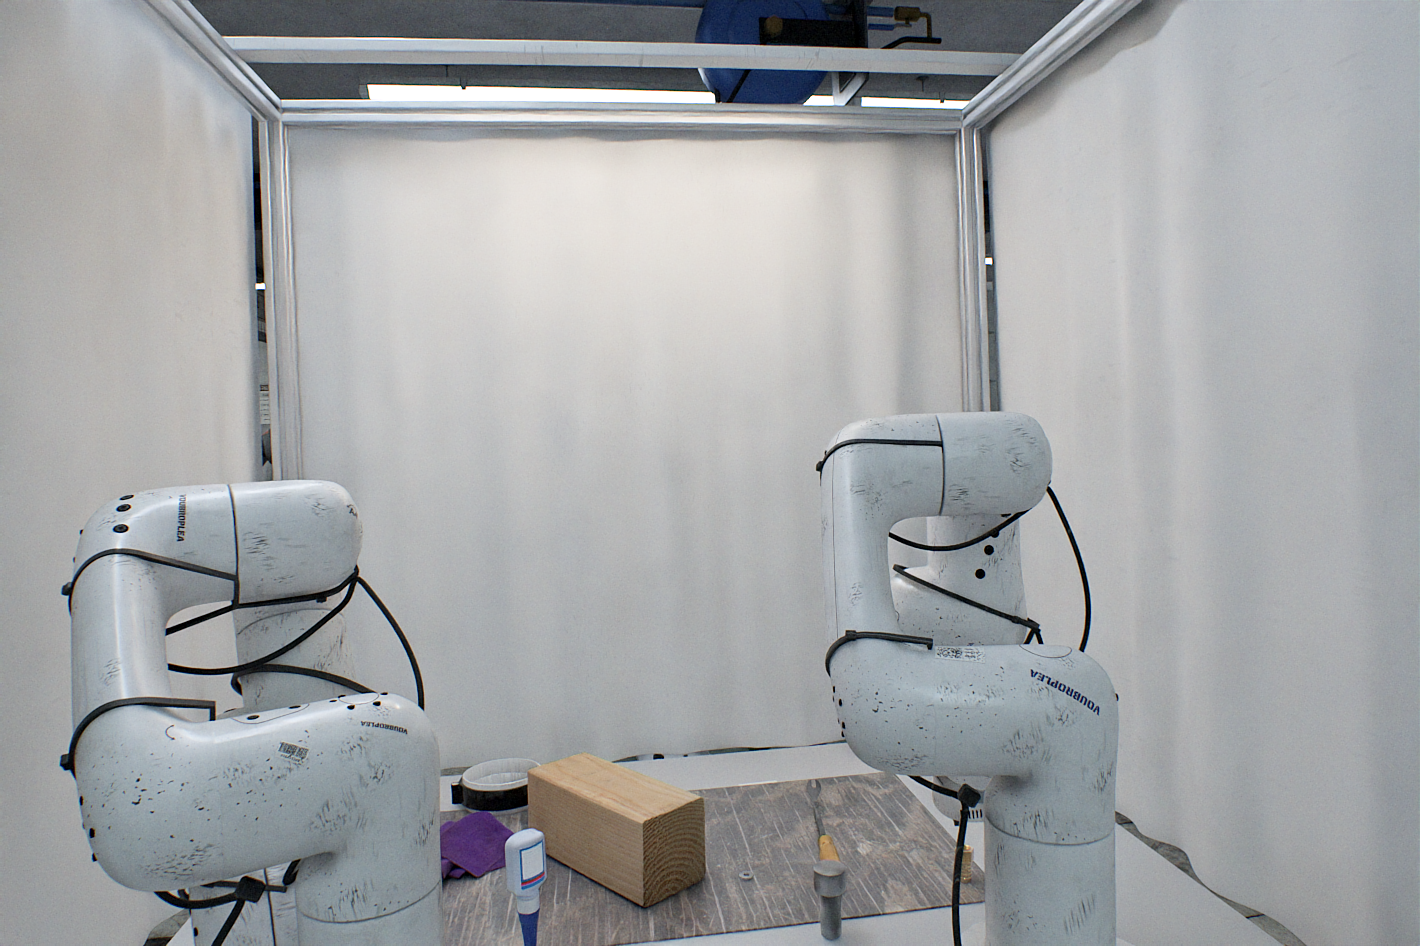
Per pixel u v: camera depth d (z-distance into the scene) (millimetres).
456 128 1212
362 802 455
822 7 2104
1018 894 527
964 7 2334
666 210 1272
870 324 1324
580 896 888
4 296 654
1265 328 785
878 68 1136
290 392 1164
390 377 1225
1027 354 1216
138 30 862
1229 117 813
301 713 467
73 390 733
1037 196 1183
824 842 954
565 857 949
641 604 1290
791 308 1297
